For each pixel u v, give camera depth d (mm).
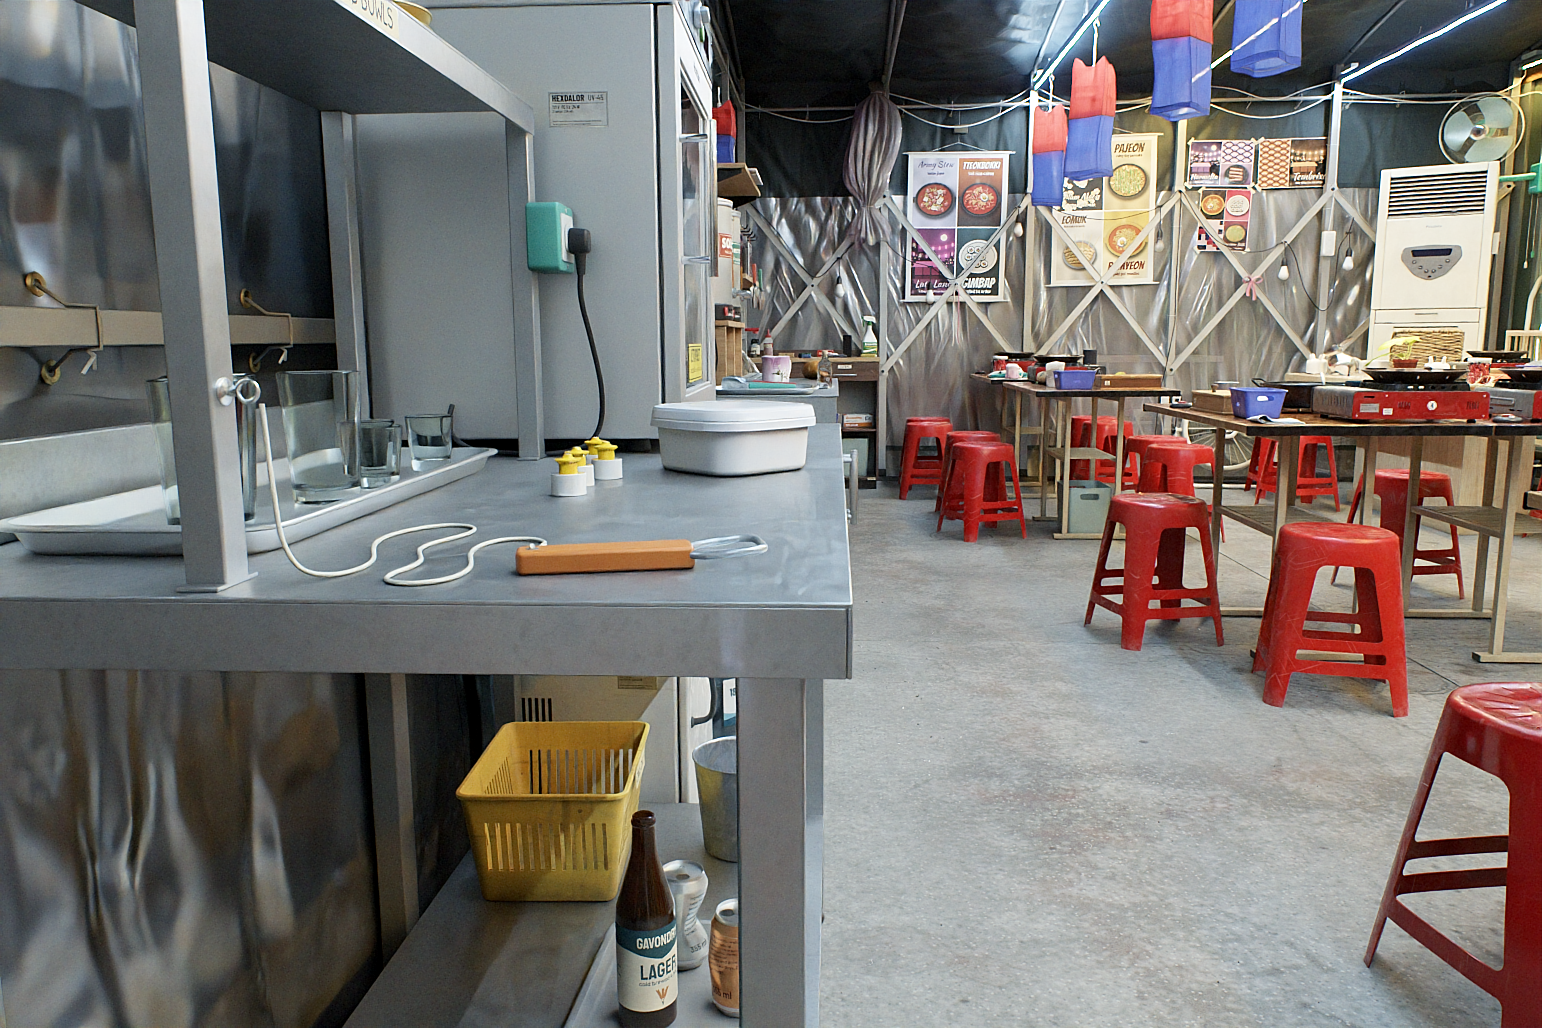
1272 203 8665
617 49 1269
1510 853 1491
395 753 1553
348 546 750
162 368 1092
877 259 7845
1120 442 5362
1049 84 7334
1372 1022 1609
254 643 606
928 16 6417
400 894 1585
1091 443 5914
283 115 1343
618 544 672
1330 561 2906
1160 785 2463
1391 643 2883
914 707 2995
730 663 590
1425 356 6234
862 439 7315
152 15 577
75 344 901
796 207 8913
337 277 1266
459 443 1322
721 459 1101
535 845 1546
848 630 583
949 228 7486
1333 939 1831
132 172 1057
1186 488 5212
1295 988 1694
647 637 590
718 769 1787
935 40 6637
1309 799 2383
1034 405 9030
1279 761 2596
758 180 4776
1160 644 3587
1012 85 7351
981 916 1912
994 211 7451
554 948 1452
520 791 1814
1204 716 2907
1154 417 8011
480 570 669
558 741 1813
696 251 1730
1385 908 1717
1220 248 7324
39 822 939
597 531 802
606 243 1304
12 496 776
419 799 1780
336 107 1222
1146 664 3370
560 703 1965
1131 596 3526
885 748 2697
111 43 1034
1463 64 7083
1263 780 2486
